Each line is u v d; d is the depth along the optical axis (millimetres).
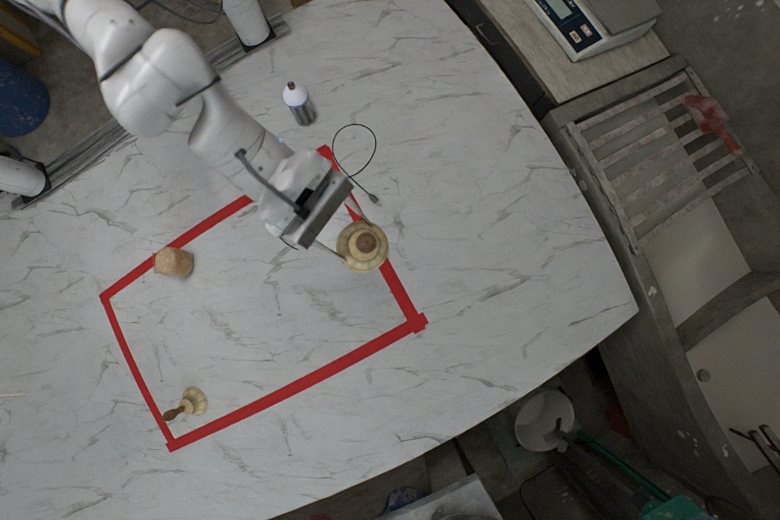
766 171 901
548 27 953
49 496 815
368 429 841
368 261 543
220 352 858
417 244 882
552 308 867
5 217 893
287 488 824
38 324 861
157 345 858
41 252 882
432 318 866
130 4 294
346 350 859
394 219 888
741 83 858
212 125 308
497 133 909
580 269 876
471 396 848
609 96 931
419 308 868
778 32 770
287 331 863
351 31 940
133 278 874
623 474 1243
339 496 1237
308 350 859
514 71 1108
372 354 858
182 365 853
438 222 887
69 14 266
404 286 873
